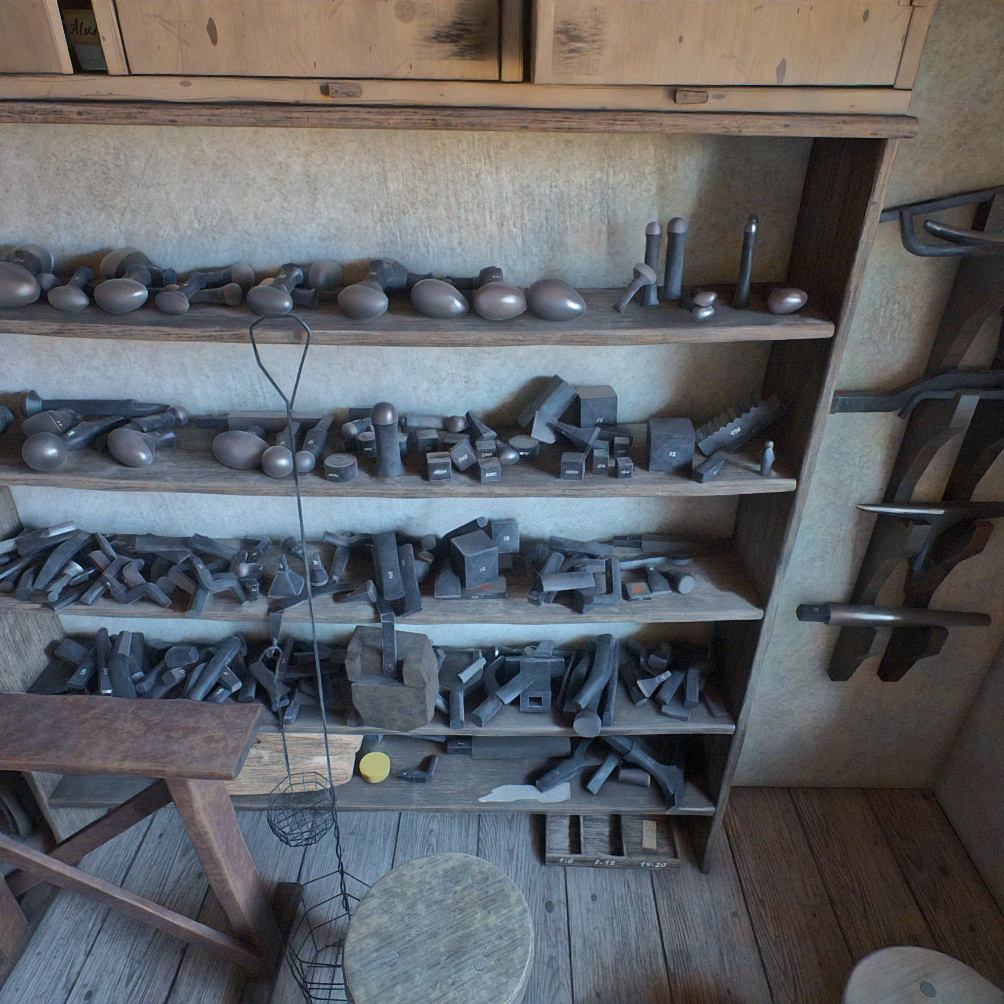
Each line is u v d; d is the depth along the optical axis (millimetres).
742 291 1149
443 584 1403
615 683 1582
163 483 1225
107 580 1363
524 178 1212
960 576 1635
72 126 1175
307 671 1572
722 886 1762
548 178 1212
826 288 1116
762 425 1274
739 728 1522
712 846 1728
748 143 1184
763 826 1903
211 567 1437
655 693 1608
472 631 1722
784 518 1272
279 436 1296
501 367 1383
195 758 1168
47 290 1163
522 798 1683
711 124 931
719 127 933
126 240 1266
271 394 1413
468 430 1361
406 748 1801
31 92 929
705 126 932
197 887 1740
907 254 1274
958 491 1473
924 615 1574
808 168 1191
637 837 1860
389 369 1386
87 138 1184
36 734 1204
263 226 1253
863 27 883
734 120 929
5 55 850
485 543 1407
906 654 1652
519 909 1285
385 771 1710
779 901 1732
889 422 1440
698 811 1665
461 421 1323
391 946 1229
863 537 1581
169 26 892
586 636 1729
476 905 1291
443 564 1448
